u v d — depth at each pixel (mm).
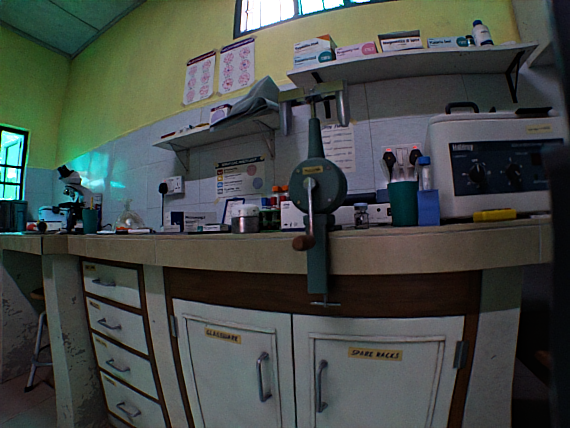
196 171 1346
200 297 648
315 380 528
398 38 843
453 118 508
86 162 1840
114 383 827
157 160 1468
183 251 608
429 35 943
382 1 1029
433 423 421
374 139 1023
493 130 456
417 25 961
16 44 1824
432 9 930
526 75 774
